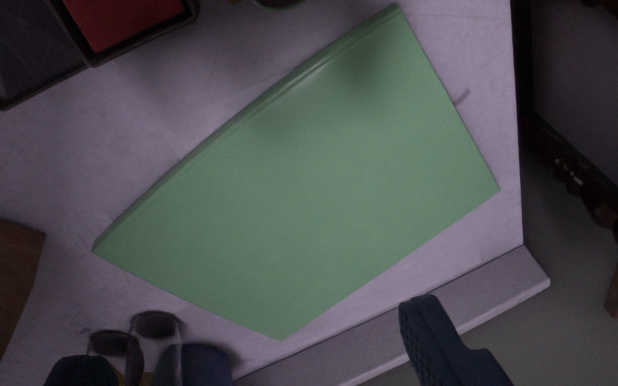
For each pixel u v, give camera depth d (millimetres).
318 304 286
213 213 196
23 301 121
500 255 392
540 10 405
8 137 119
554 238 423
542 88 475
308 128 200
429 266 344
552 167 423
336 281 281
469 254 364
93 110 139
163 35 131
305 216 232
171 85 156
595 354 327
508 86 266
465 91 251
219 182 188
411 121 232
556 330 347
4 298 113
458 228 332
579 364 322
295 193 219
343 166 226
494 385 80
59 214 151
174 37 145
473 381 80
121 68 138
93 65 119
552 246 416
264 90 184
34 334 172
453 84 243
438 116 240
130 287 199
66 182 146
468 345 344
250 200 205
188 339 250
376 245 280
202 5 144
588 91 392
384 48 195
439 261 347
